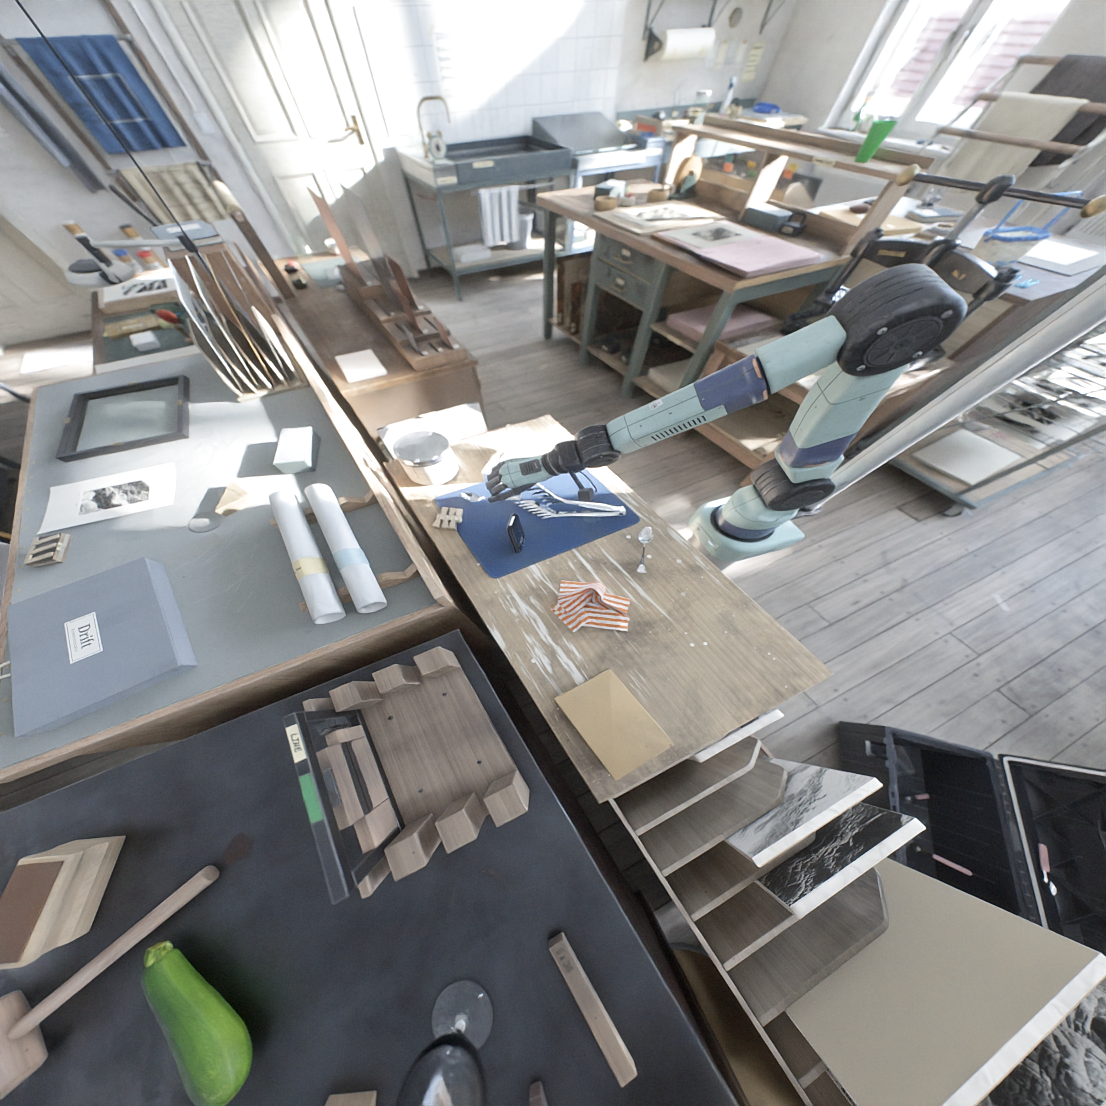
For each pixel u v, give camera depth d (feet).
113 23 6.125
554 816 1.647
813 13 9.135
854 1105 1.570
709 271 4.767
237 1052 1.217
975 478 5.842
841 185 10.439
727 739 2.474
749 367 1.477
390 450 4.575
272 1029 1.318
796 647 2.053
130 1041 1.306
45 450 3.013
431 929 1.453
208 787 1.721
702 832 2.309
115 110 6.705
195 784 1.728
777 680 1.957
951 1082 1.334
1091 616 5.072
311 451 2.833
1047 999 1.428
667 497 6.332
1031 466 6.066
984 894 3.189
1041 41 7.236
